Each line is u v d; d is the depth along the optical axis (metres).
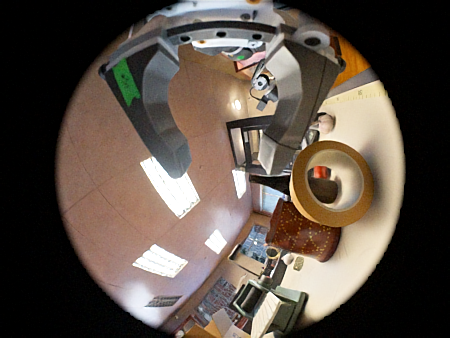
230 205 2.809
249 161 2.366
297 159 0.112
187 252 1.607
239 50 0.192
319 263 0.100
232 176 2.694
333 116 0.151
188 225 1.633
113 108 0.531
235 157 2.595
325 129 0.172
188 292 1.542
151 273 0.901
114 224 0.633
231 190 2.741
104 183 0.577
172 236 1.343
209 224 2.130
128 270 0.611
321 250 0.094
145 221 0.988
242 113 2.721
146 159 0.984
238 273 2.348
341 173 0.096
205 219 2.004
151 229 1.051
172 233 1.347
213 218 2.231
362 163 0.058
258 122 1.727
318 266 0.098
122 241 0.673
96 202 0.485
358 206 0.050
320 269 0.087
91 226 0.386
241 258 2.837
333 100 0.132
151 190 1.074
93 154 0.455
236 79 2.236
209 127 1.789
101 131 0.489
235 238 3.520
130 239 0.771
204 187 1.897
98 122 0.437
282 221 0.151
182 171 0.059
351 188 0.073
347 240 0.063
